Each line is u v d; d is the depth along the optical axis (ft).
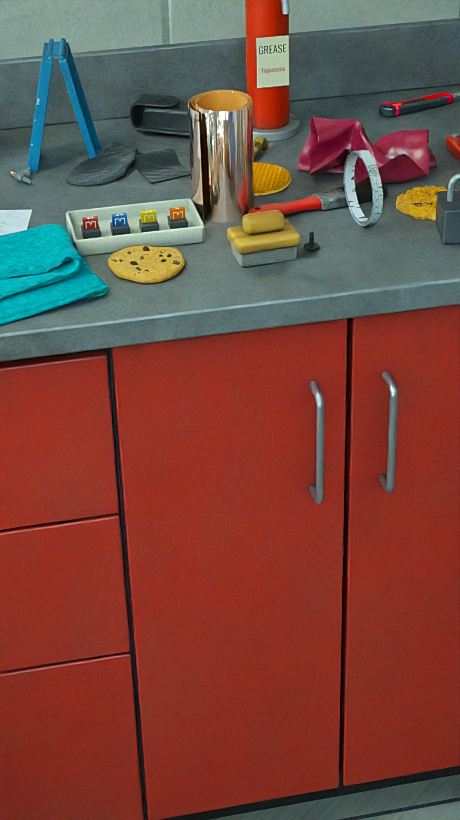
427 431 5.998
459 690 6.802
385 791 7.350
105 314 5.421
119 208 6.067
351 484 6.056
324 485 6.028
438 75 7.350
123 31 6.971
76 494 5.793
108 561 5.995
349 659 6.556
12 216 6.175
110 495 5.829
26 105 6.983
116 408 5.639
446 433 6.023
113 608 6.125
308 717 6.687
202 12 7.000
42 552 5.902
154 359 5.553
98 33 6.951
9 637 6.088
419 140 6.411
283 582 6.247
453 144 6.600
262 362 5.661
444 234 5.827
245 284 5.600
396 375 5.824
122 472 5.788
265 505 6.017
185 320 5.438
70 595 6.043
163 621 6.218
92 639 6.186
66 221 6.033
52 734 6.412
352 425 5.904
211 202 6.042
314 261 5.753
